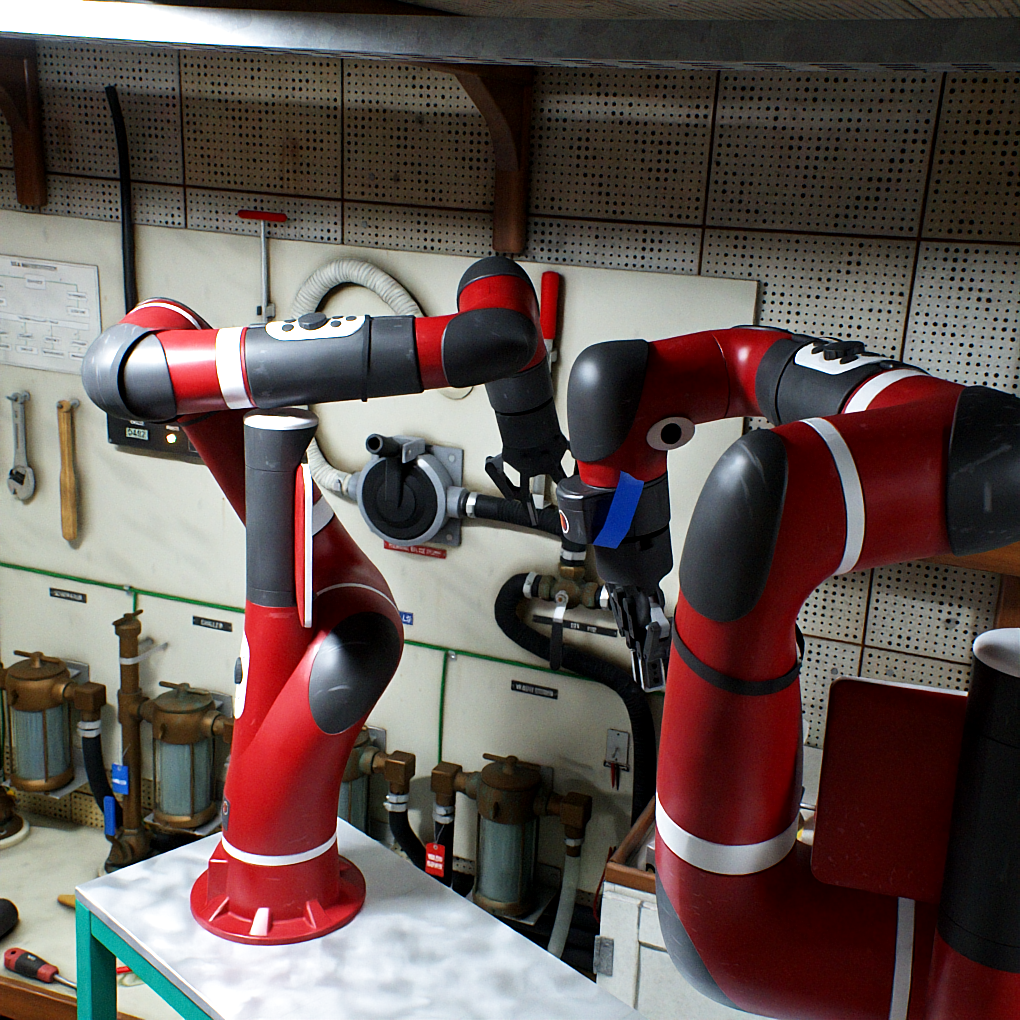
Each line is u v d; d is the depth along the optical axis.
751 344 1.220
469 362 1.450
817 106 1.912
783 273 1.984
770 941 1.026
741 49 1.023
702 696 0.916
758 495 0.833
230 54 2.245
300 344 1.442
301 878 1.605
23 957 2.324
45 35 1.298
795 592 0.853
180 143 2.322
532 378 1.606
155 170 2.354
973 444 0.846
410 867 1.752
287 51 1.235
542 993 1.515
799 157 1.937
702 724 0.928
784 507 0.832
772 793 0.957
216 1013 1.469
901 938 1.014
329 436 2.335
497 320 1.452
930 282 1.910
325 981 1.520
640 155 2.023
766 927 1.024
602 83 2.019
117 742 2.696
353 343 1.440
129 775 2.564
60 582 2.650
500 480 1.704
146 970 1.581
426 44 1.117
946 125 1.856
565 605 2.157
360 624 1.568
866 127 1.894
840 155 1.916
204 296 2.362
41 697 2.568
